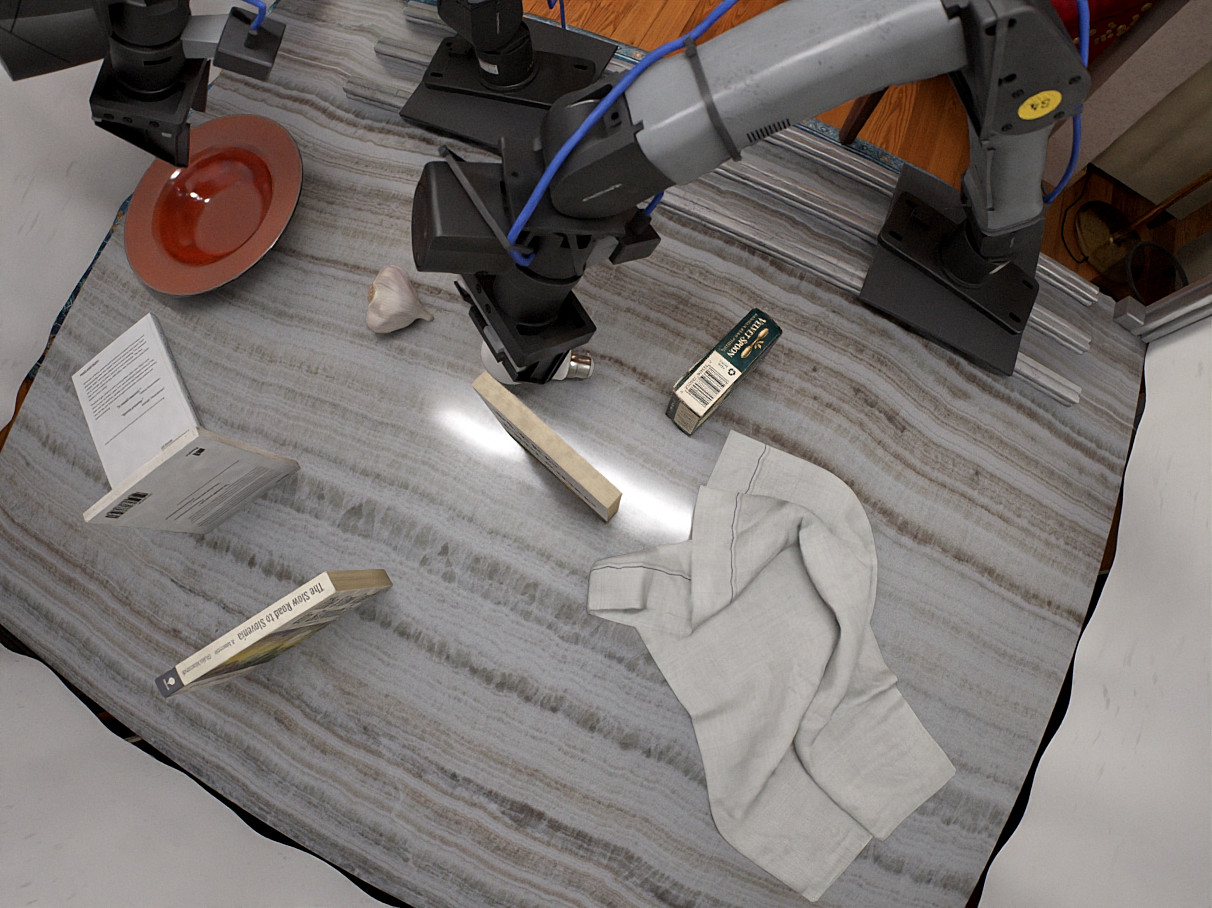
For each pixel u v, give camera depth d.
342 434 0.619
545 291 0.449
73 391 0.632
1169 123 1.138
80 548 0.600
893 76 0.274
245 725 0.569
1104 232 1.411
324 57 0.705
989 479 0.604
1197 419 0.514
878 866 0.538
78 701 0.566
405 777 0.561
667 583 0.585
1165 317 0.573
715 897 0.537
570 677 0.577
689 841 0.548
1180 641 0.438
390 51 0.681
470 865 0.545
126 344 0.624
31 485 0.613
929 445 0.611
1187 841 0.361
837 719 0.550
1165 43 0.966
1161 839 0.379
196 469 0.478
